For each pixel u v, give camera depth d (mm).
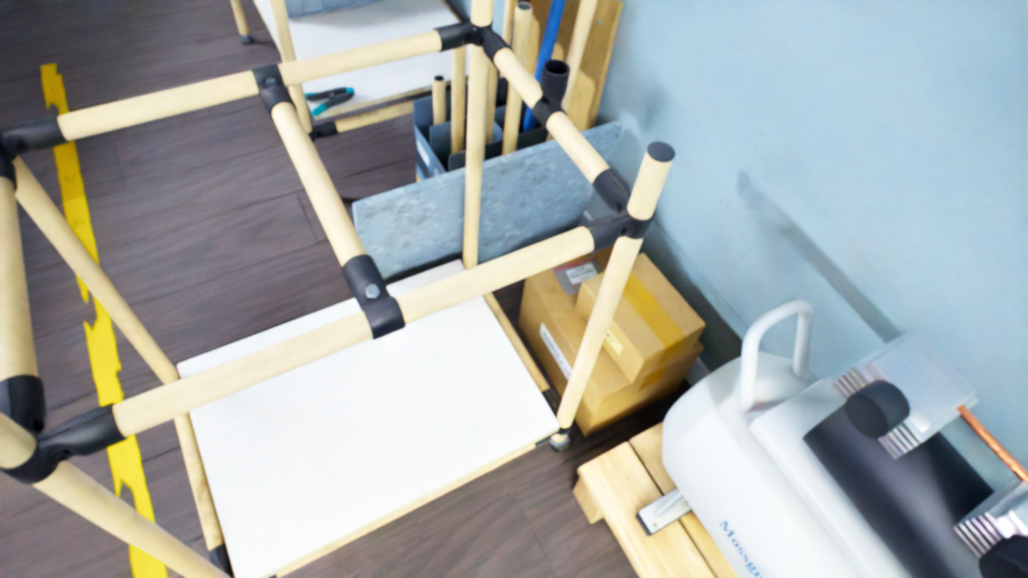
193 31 1936
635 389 1200
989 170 689
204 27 1954
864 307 907
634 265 1205
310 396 1101
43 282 1359
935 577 616
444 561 1117
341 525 980
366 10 1693
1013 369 742
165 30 1925
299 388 1107
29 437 467
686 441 850
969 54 666
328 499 1001
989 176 691
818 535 738
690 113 1094
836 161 864
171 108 726
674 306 1158
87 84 1746
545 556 1141
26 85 1718
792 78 880
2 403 489
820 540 735
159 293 1375
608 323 857
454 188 1148
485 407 1125
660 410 1340
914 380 615
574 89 1353
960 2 656
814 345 1023
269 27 1605
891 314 870
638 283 1180
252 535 957
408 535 1136
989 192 697
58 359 1259
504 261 630
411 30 1659
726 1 936
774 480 774
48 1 1954
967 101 685
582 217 1556
